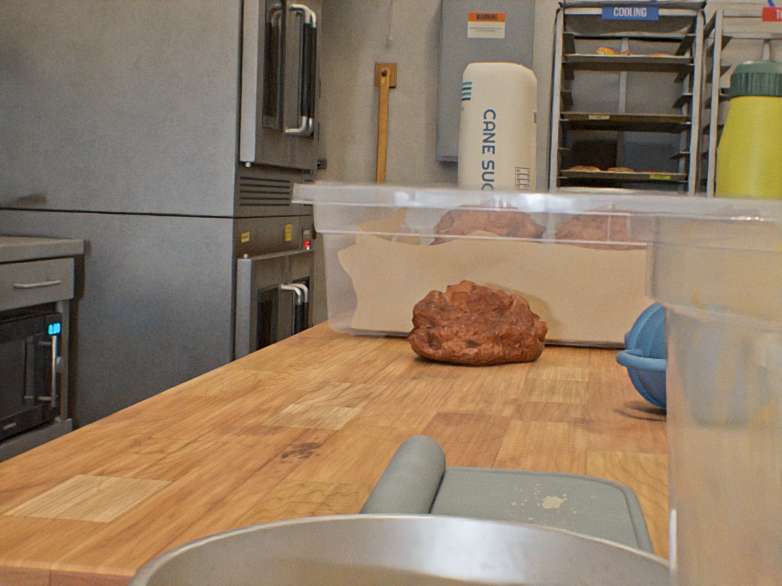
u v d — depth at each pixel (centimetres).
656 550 47.7
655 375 77.2
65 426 333.2
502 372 96.0
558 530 38.3
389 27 534.7
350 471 59.5
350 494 55.0
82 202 346.4
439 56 520.7
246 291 344.5
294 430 69.4
